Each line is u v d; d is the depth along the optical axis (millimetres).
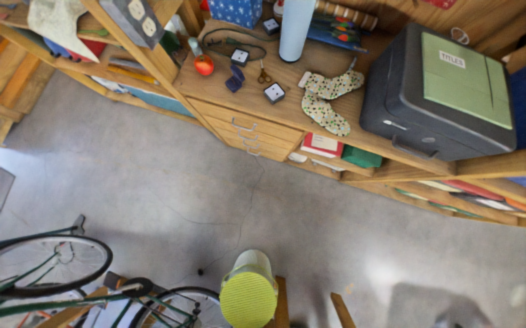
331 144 779
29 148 1306
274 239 1213
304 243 1211
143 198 1249
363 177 944
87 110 1397
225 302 806
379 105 383
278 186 1296
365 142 464
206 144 1354
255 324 786
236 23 536
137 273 1132
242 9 478
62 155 1302
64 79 1467
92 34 471
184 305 1098
